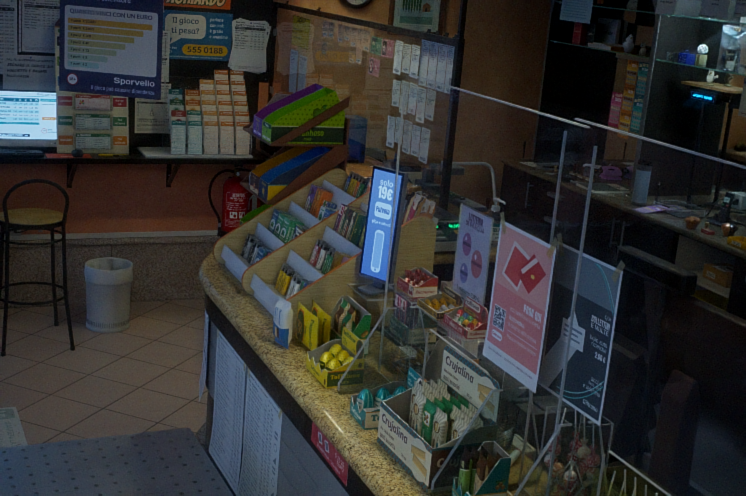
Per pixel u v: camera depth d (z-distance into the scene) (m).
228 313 3.182
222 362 3.374
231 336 3.236
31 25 5.882
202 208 6.580
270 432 2.937
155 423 4.911
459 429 2.179
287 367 2.767
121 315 6.007
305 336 2.885
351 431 2.422
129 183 6.355
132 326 6.132
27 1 5.841
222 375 3.378
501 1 7.014
